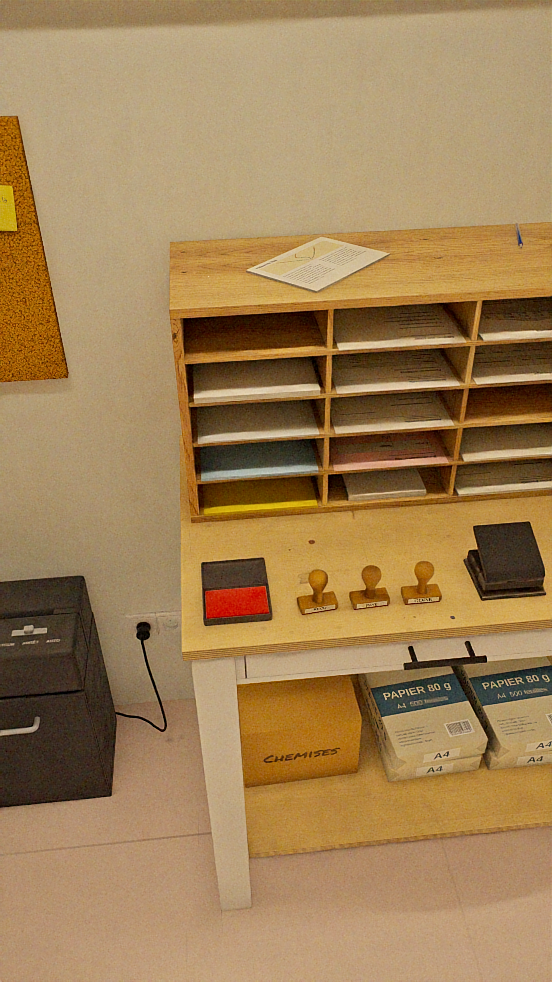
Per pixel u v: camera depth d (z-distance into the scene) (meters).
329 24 1.240
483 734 1.714
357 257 1.316
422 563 1.207
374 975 1.621
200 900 1.753
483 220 1.458
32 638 1.654
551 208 1.457
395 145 1.361
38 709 1.711
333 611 1.232
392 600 1.249
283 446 1.435
